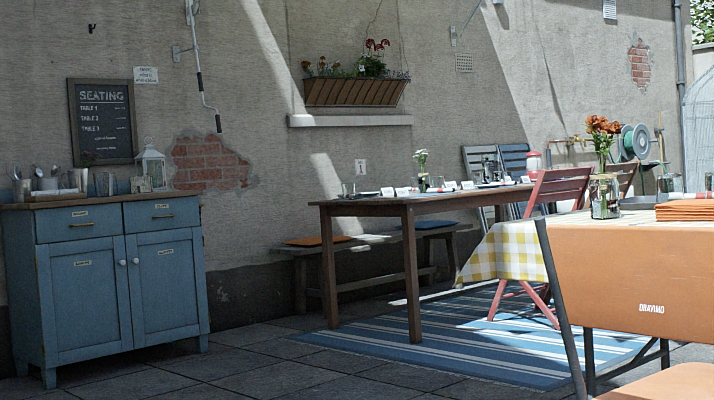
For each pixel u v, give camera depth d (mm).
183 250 3971
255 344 4183
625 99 7807
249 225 4777
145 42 4337
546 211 6562
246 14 4790
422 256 5797
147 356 4073
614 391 1465
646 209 2132
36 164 3927
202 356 3985
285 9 4990
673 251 1154
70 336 3575
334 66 5092
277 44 4943
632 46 7920
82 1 4100
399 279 5353
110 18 4202
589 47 7379
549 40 6942
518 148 6556
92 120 4116
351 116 5305
